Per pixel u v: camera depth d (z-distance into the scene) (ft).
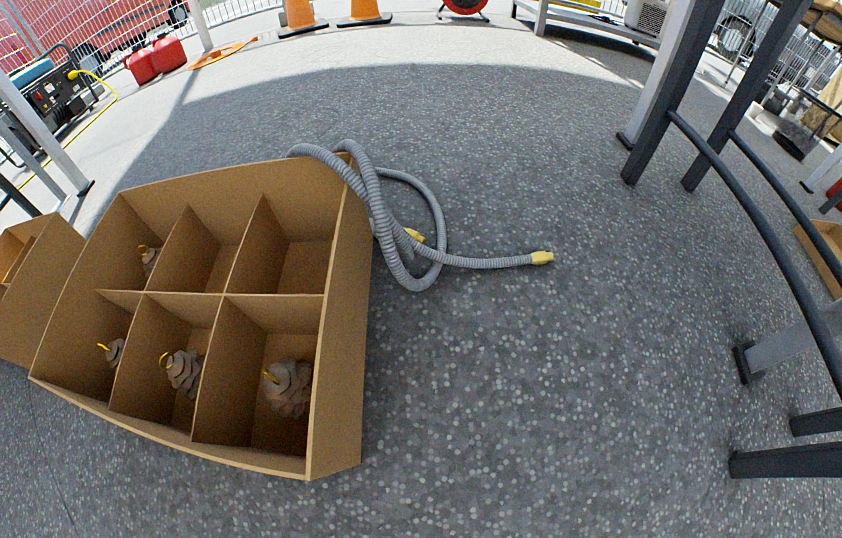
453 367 0.962
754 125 2.530
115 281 0.909
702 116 2.283
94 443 0.694
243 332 0.865
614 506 0.634
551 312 1.059
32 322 0.760
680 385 0.833
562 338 0.997
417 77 2.290
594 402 0.853
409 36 3.172
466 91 2.106
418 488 0.742
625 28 3.302
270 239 1.089
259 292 0.991
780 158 2.014
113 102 3.704
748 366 0.773
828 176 1.994
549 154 1.619
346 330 0.758
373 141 1.712
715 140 1.133
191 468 0.727
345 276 0.773
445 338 1.023
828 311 0.420
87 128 3.160
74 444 0.665
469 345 1.004
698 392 0.800
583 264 1.175
